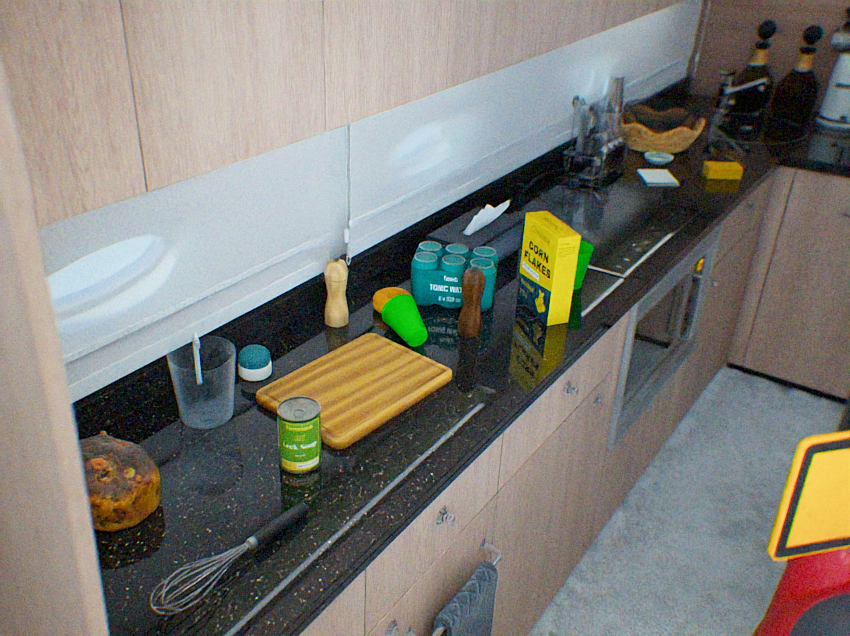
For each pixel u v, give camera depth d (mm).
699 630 2380
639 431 2657
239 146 1364
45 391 740
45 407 751
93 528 1355
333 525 1369
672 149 3070
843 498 972
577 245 1885
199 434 1568
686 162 3019
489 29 1895
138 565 1289
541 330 1944
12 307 716
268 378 1737
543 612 2341
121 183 1200
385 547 1377
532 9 2029
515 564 2016
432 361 1778
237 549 1281
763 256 3281
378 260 2160
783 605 1101
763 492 2892
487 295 1988
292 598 1238
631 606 2439
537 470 1949
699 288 2582
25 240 679
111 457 1355
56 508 813
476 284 1843
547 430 1925
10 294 709
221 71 1289
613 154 3072
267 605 1226
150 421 1600
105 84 1135
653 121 3058
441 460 1520
